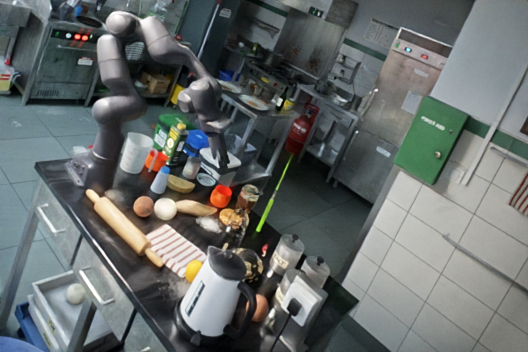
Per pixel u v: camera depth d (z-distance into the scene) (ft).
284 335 4.176
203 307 3.751
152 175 6.250
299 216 12.647
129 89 5.394
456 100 7.913
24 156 10.271
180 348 3.651
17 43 13.522
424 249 7.949
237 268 3.852
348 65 17.634
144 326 3.941
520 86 7.293
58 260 7.645
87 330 4.706
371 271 8.520
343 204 14.628
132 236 4.592
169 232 5.096
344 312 4.913
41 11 12.335
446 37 15.692
